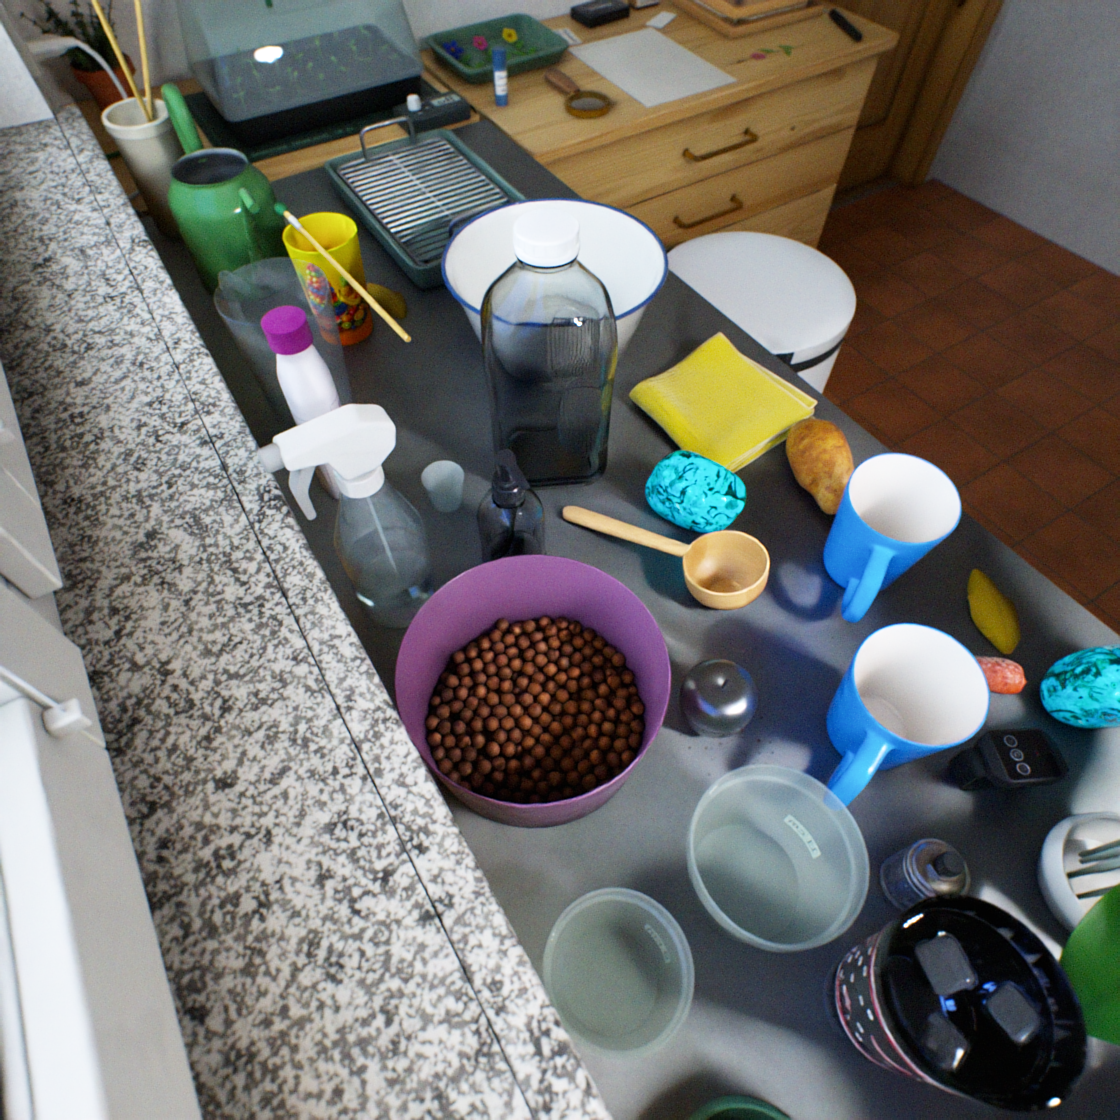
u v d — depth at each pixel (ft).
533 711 1.861
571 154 4.100
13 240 2.402
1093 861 1.591
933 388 6.784
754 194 5.227
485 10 4.828
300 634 1.535
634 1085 1.464
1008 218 8.429
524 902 1.664
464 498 2.370
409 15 4.608
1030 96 7.754
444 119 3.825
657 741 1.887
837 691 1.774
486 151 3.711
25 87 2.800
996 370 6.920
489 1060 1.100
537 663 1.941
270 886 1.245
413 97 3.757
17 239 2.405
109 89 3.708
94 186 2.601
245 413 2.609
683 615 2.107
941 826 1.755
